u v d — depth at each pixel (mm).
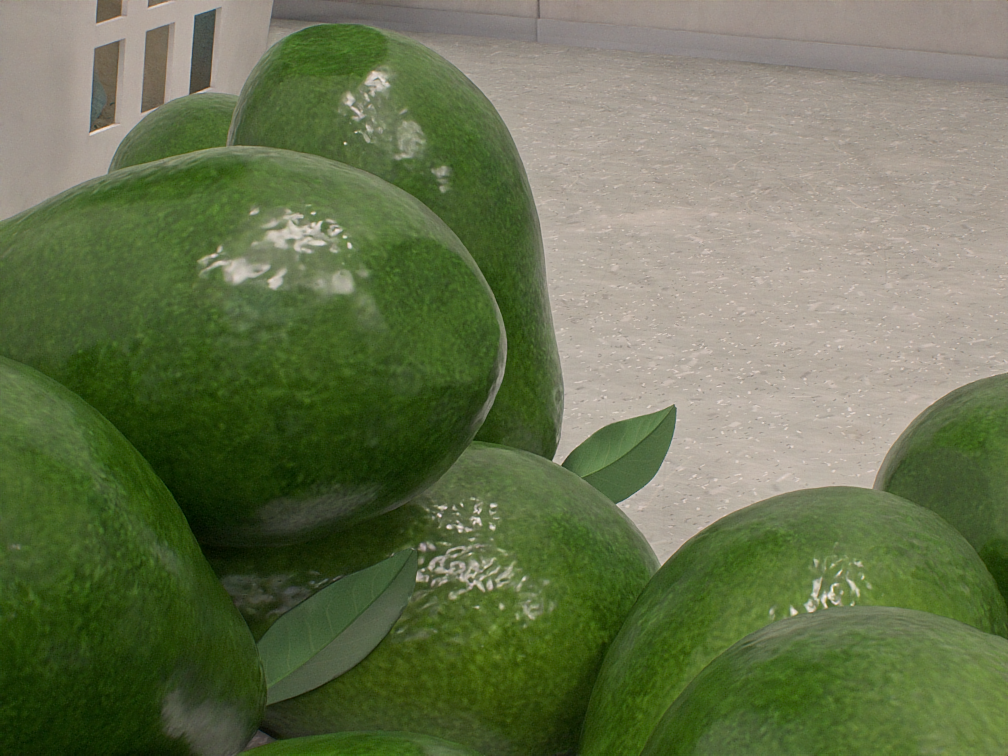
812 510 439
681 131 1044
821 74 1152
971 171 972
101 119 976
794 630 333
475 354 419
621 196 942
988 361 748
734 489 650
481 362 420
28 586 348
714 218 910
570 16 1223
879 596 420
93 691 362
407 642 449
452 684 451
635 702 420
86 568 355
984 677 316
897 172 972
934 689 312
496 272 572
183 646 380
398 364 404
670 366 748
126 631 364
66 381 406
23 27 828
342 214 408
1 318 413
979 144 1015
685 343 769
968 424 494
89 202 416
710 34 1188
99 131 887
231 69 964
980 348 761
